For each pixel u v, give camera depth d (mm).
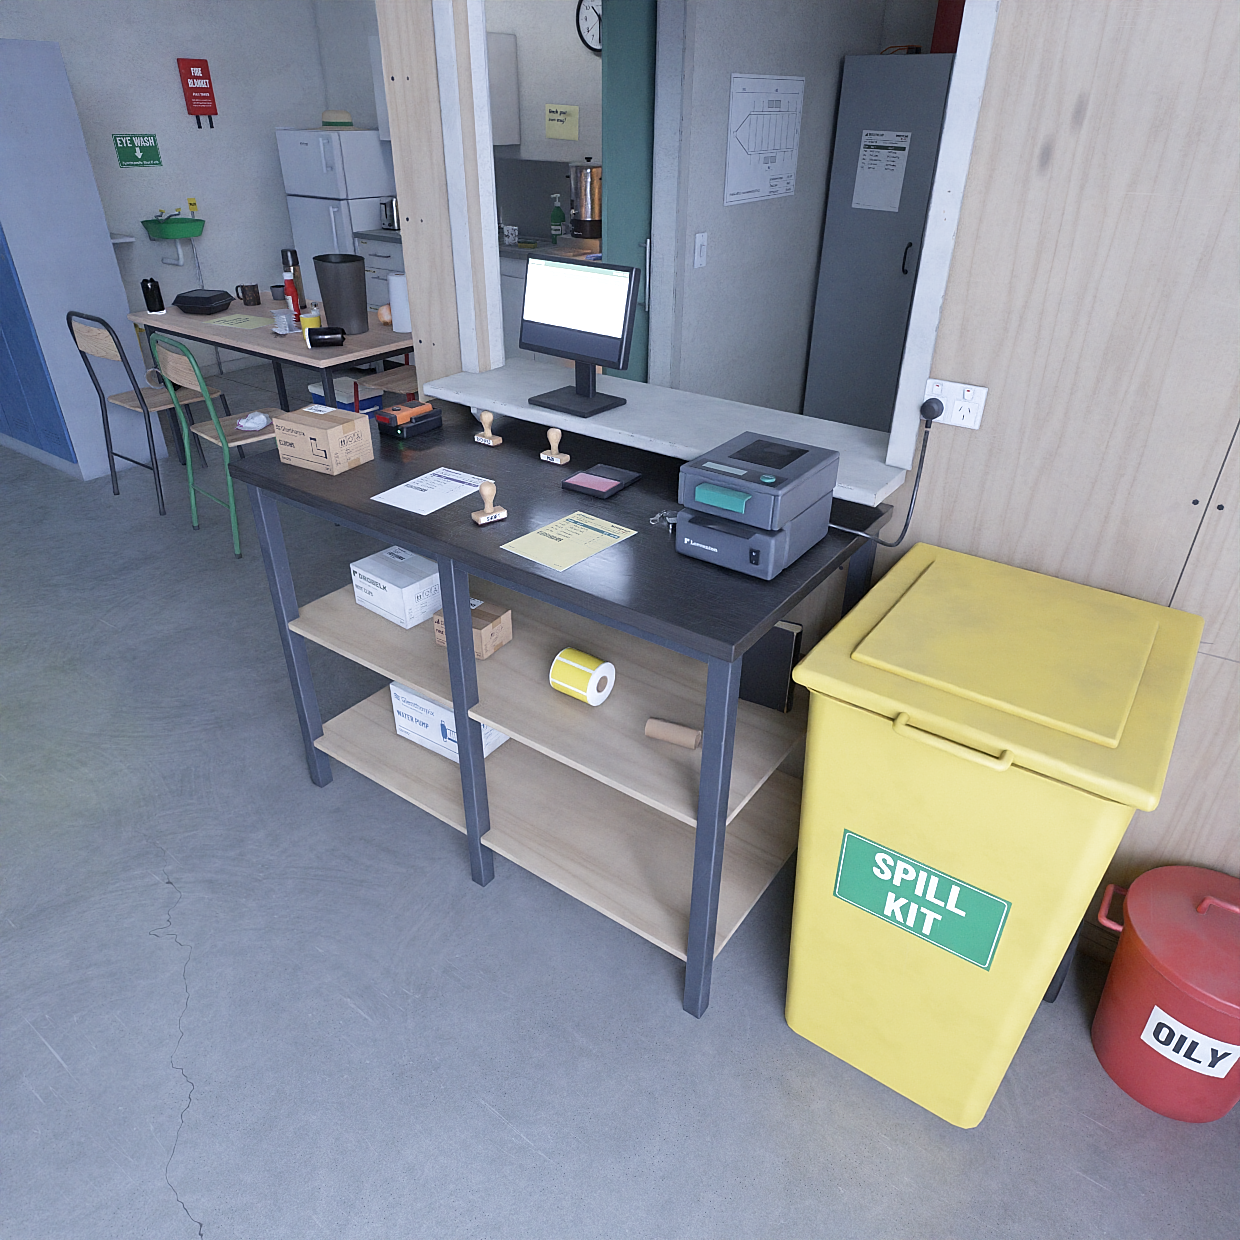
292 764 2439
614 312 1855
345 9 5534
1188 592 1505
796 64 3371
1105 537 1545
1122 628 1371
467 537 1588
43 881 2063
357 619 2112
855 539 1607
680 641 1337
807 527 1508
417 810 2288
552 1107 1615
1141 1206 1482
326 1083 1648
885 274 3869
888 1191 1497
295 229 5722
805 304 4089
